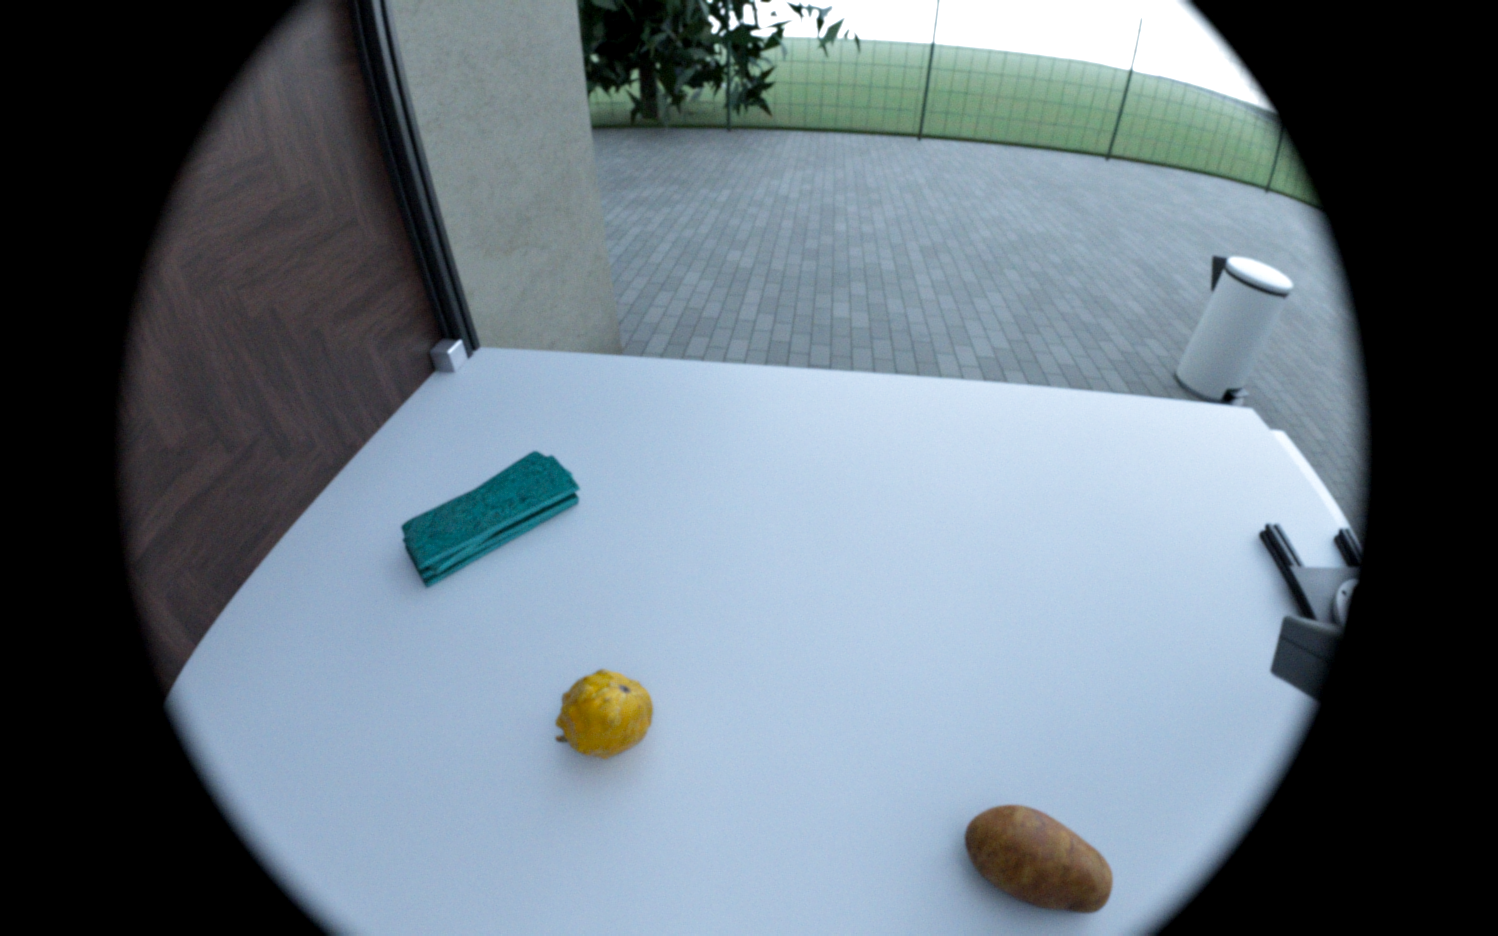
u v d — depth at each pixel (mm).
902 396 782
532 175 1631
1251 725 405
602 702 374
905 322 2856
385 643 479
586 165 2007
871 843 363
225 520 498
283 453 569
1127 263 3636
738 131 7058
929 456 682
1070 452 688
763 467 666
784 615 509
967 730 424
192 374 448
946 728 426
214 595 484
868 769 403
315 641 476
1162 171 6322
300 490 597
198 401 458
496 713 434
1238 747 392
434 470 661
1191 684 442
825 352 2617
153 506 412
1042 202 4732
